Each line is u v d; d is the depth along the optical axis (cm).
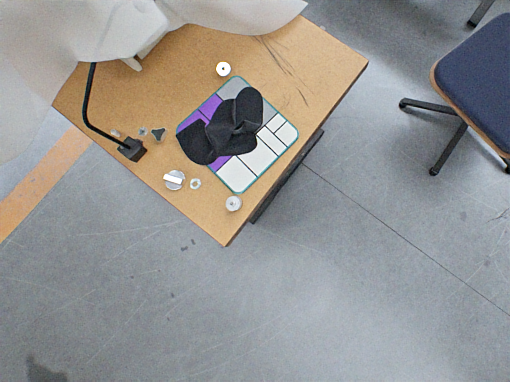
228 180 97.0
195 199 96.3
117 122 101.5
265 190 96.7
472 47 137.9
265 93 103.3
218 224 94.7
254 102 101.9
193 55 106.2
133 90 103.8
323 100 102.6
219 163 98.1
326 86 103.6
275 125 100.5
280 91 103.4
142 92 103.6
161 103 102.8
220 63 101.9
